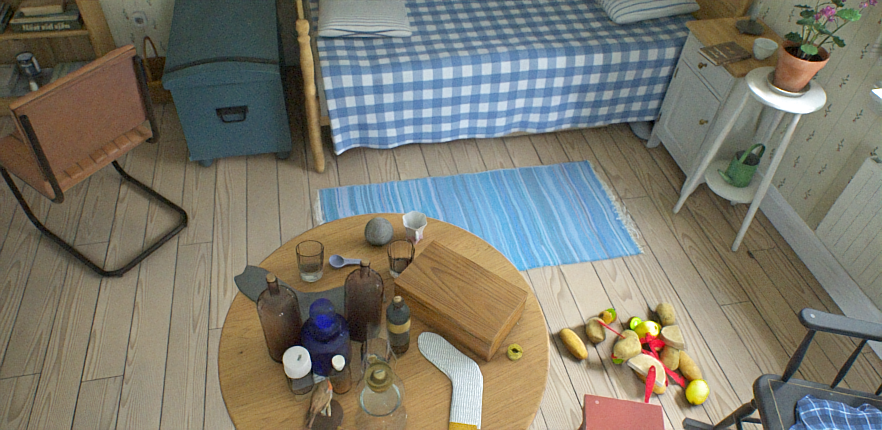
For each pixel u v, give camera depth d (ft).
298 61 11.736
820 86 7.530
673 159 10.180
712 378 7.387
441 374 4.597
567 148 10.292
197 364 7.311
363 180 9.603
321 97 8.716
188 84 8.466
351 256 5.361
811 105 7.247
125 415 6.850
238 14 9.496
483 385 4.545
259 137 9.393
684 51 9.062
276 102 9.010
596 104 9.698
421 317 4.884
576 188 9.595
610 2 9.741
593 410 6.146
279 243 8.658
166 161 9.773
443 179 9.647
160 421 6.820
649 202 9.455
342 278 5.192
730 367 7.499
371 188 9.457
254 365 4.602
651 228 9.075
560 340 7.695
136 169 9.624
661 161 10.136
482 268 4.931
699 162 9.094
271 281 4.141
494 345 4.591
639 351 7.191
